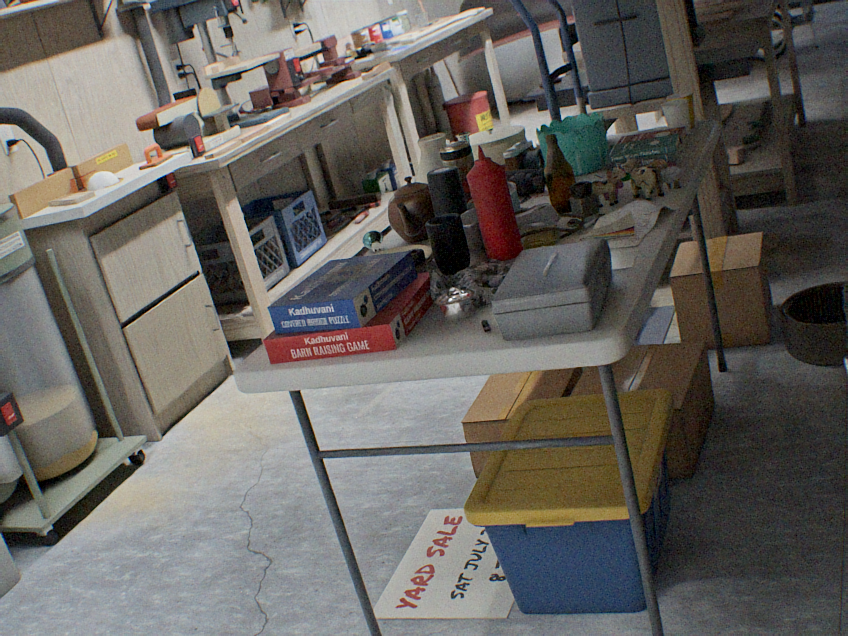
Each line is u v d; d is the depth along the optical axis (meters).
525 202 2.571
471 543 2.583
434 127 7.428
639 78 3.599
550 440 1.883
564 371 2.964
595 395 2.495
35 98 3.983
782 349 3.136
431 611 2.356
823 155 4.964
